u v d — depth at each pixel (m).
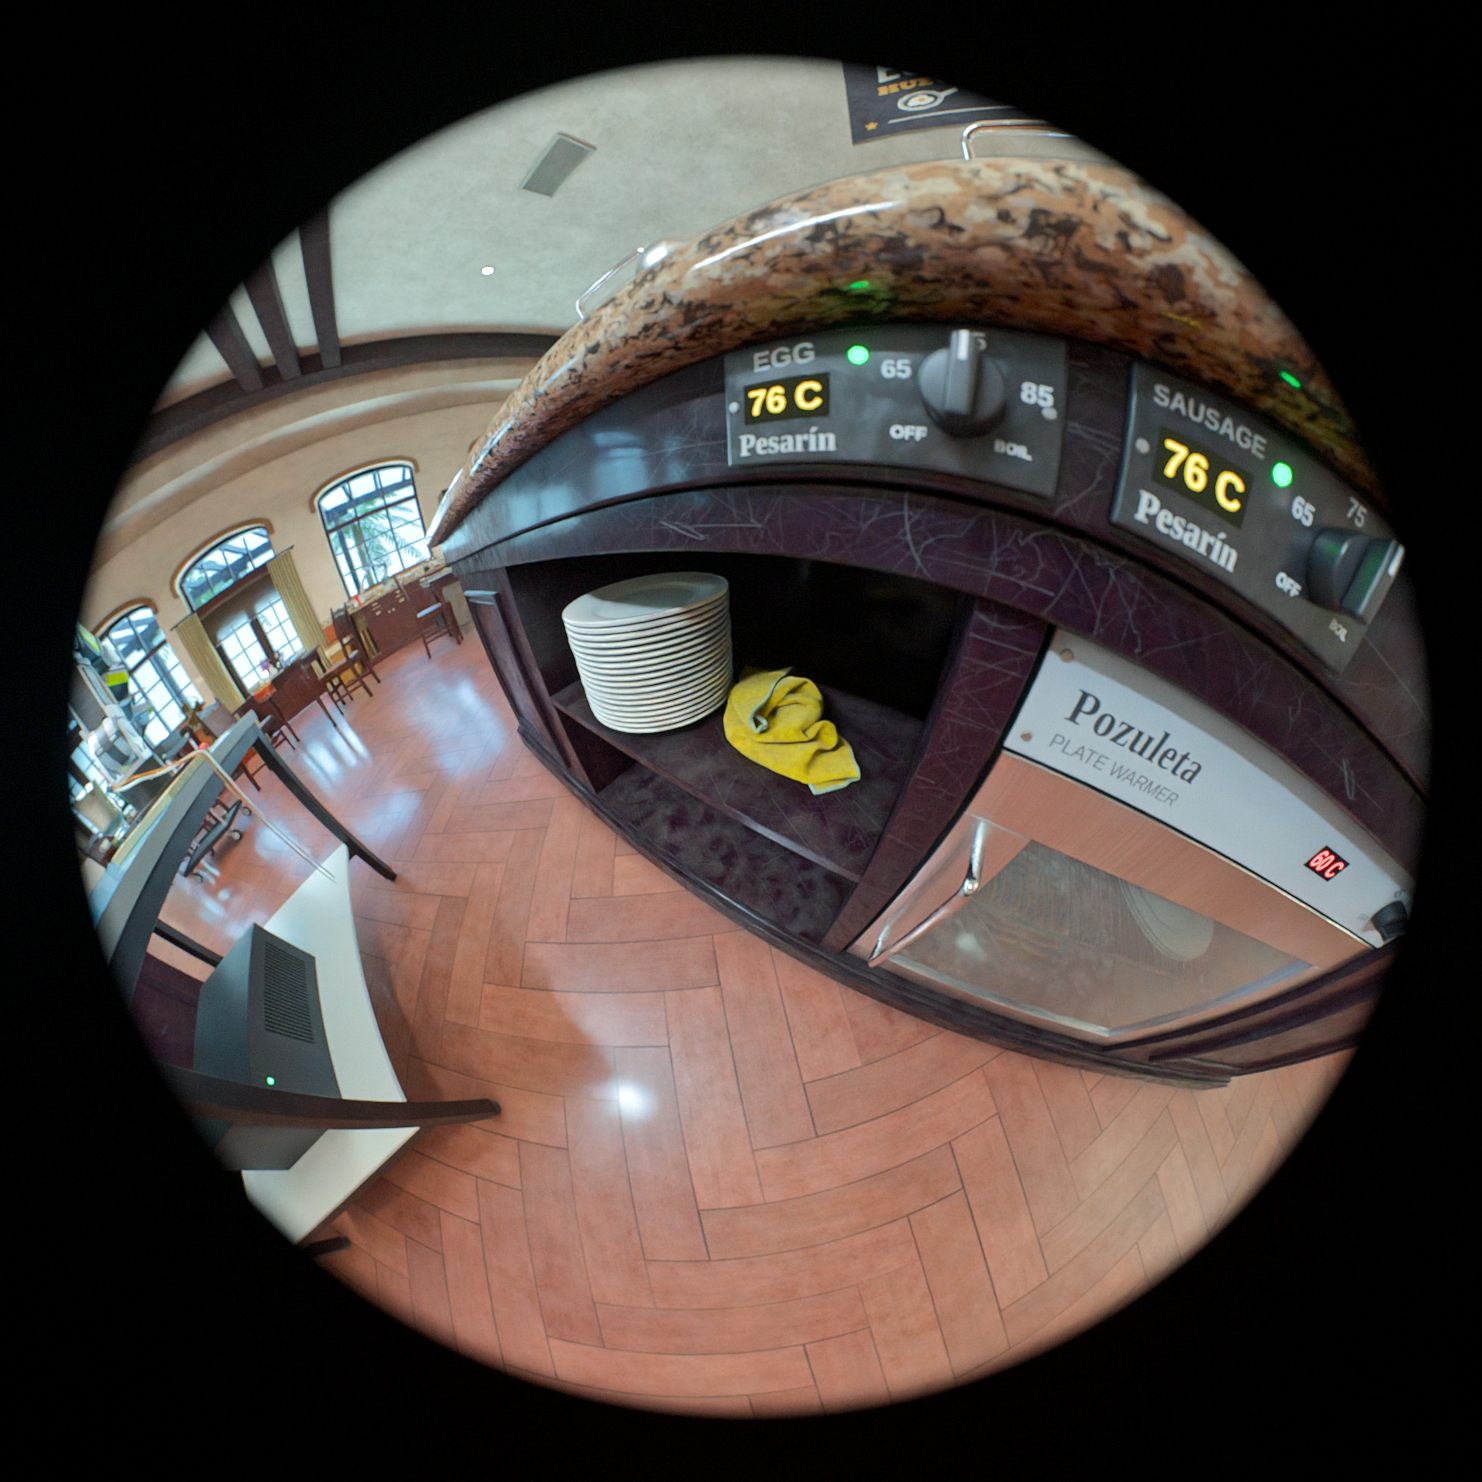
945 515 0.107
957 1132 0.250
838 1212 0.165
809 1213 0.170
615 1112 0.330
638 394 0.125
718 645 0.470
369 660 2.559
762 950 0.630
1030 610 0.107
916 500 0.111
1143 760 0.105
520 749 1.169
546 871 0.765
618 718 0.473
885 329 0.055
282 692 1.577
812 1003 0.530
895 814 0.260
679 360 0.097
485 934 0.592
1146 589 0.063
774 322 0.066
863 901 0.348
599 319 0.064
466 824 0.863
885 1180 0.205
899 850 0.263
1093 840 0.147
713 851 0.707
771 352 0.080
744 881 0.649
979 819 0.208
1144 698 0.094
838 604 0.764
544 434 0.162
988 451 0.070
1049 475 0.061
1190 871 0.089
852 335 0.062
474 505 0.330
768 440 0.112
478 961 0.530
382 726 1.390
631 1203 0.173
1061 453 0.055
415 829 0.816
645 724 0.475
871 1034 0.462
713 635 0.469
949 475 0.088
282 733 1.074
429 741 1.235
